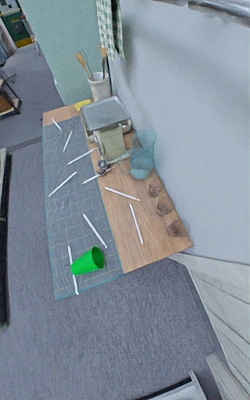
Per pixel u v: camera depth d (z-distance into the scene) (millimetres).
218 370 688
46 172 619
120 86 710
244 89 160
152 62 337
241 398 496
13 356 846
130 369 818
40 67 2963
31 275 1098
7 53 2297
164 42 262
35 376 795
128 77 547
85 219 516
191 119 283
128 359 845
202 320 911
